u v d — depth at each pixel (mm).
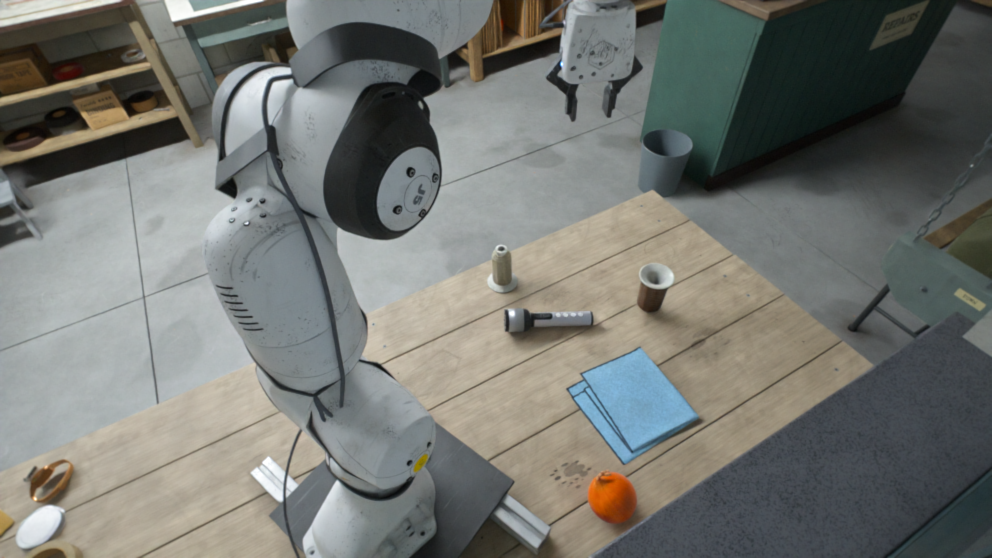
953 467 588
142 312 2379
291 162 390
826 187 2746
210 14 2652
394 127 373
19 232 2796
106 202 2936
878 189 2717
